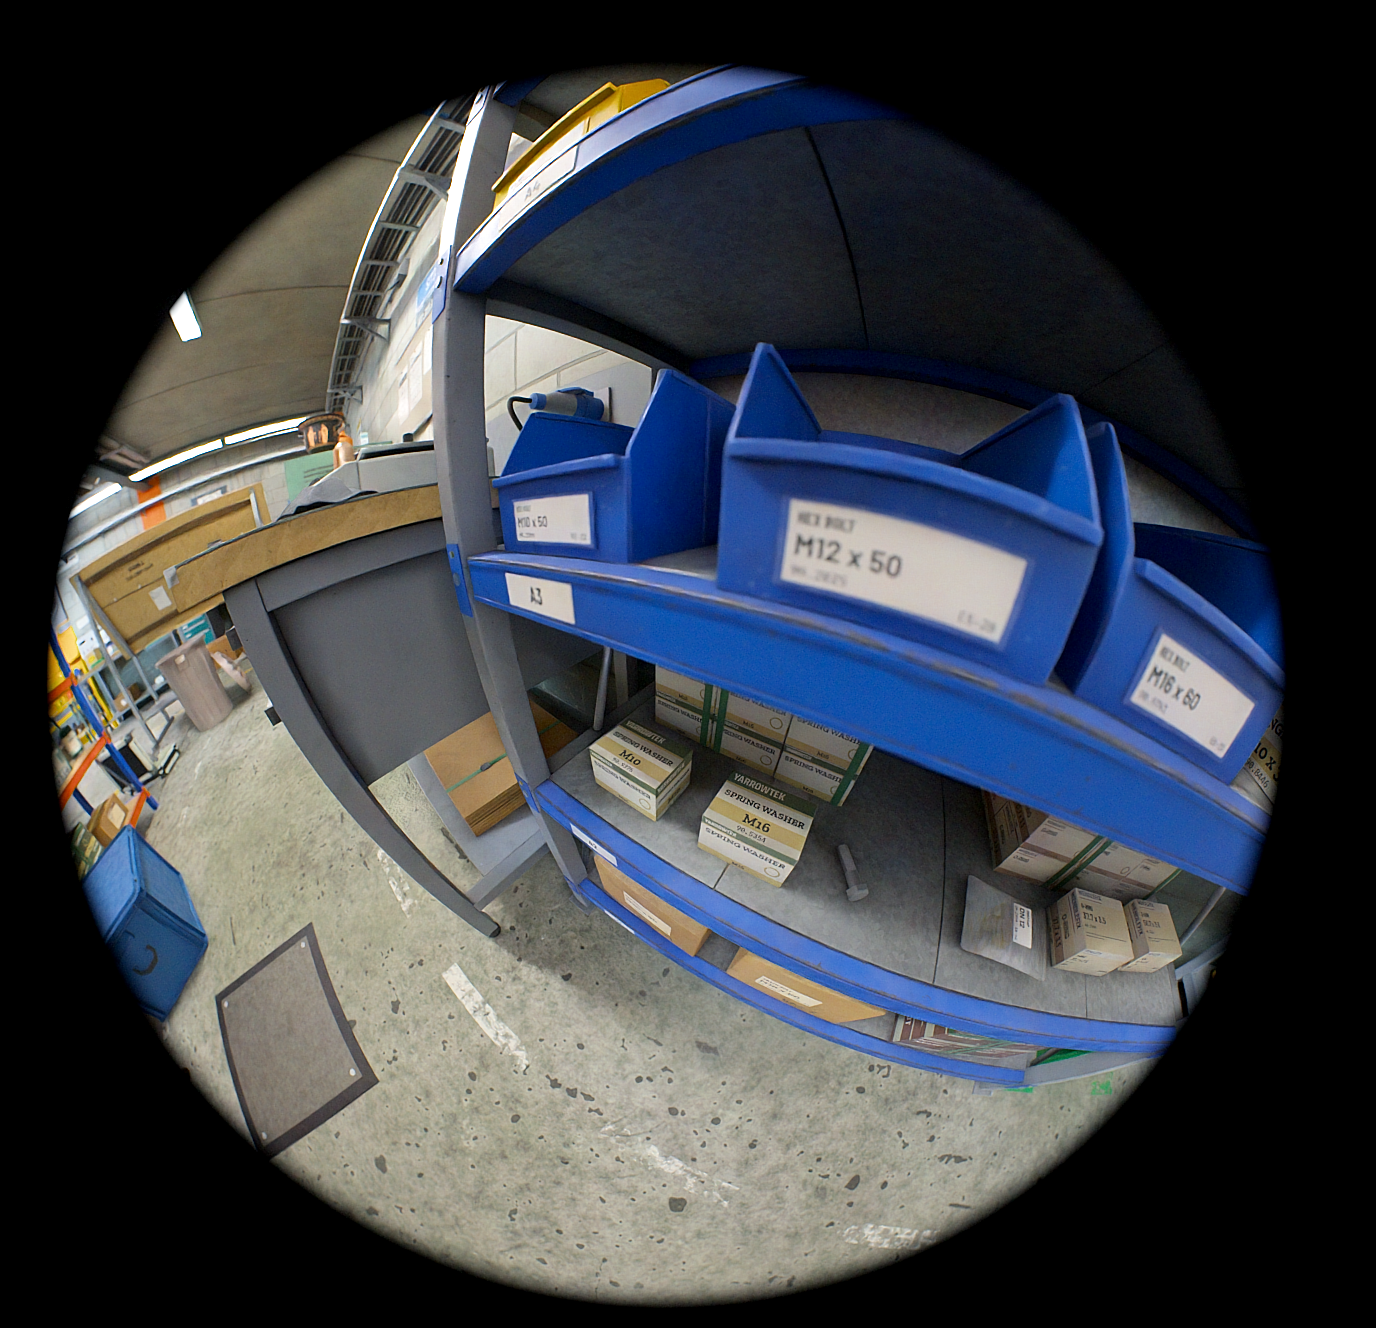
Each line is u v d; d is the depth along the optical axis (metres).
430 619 0.368
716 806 0.330
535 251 0.109
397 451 0.322
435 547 0.309
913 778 0.433
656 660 0.166
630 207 0.076
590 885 0.614
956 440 0.251
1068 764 0.064
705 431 0.194
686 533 0.221
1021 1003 0.118
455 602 0.392
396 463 0.314
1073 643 0.075
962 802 0.378
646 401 0.457
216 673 0.982
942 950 0.209
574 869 0.582
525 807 0.744
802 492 0.101
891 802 0.398
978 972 0.172
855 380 0.285
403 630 0.339
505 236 0.074
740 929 0.272
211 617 1.546
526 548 0.231
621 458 0.150
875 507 0.090
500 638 0.314
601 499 0.170
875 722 0.113
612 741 0.414
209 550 0.088
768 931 0.268
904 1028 0.283
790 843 0.288
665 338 0.295
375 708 0.329
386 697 0.340
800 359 0.292
